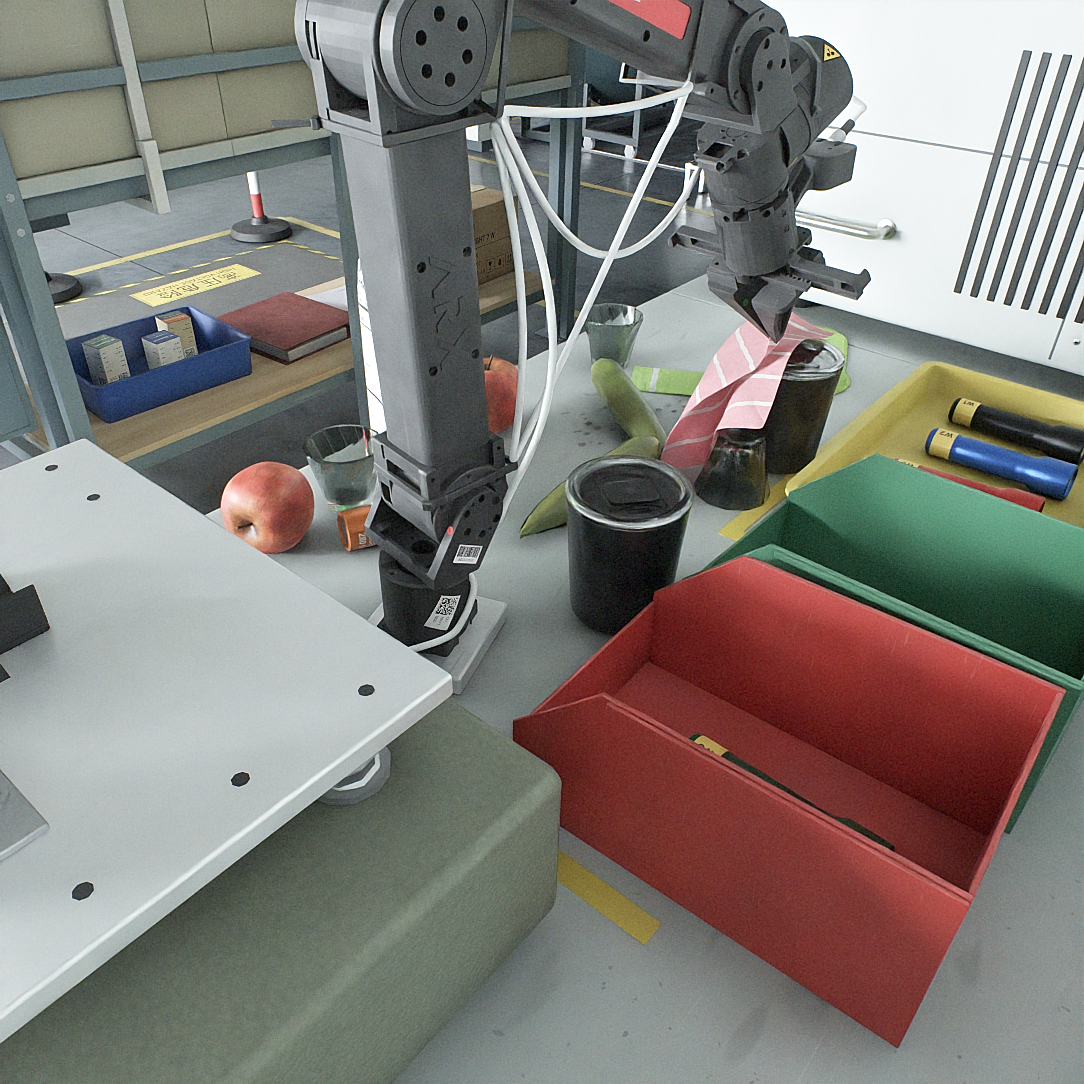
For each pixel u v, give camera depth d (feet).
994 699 1.583
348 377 8.050
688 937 1.560
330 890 1.176
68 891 0.970
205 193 14.474
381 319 1.685
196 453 7.963
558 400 3.169
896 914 1.283
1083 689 1.528
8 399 6.042
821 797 1.788
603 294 11.188
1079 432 2.788
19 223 5.351
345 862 1.210
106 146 5.651
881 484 2.138
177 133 5.958
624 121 17.723
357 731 1.158
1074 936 1.573
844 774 1.836
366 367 2.598
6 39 5.030
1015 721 1.576
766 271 2.272
